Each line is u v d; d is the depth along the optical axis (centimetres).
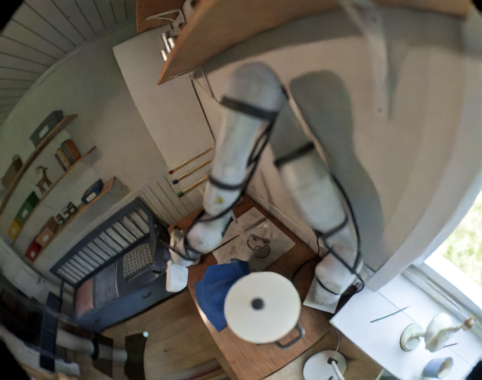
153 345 99.7
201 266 75.3
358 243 28.1
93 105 86.9
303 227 65.8
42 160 69.0
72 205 93.1
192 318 123.6
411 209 20.9
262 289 30.5
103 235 132.7
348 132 27.0
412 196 20.0
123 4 43.4
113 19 53.0
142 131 122.7
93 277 124.0
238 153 26.8
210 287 58.0
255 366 35.6
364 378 22.2
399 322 26.2
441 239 23.5
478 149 5.7
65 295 95.2
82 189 105.5
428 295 26.0
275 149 30.3
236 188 30.9
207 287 58.8
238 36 25.5
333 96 25.2
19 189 52.8
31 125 50.0
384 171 23.8
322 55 21.3
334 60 20.3
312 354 40.4
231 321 26.6
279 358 36.6
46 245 73.2
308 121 34.3
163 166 147.3
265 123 30.4
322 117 30.4
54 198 86.7
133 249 147.6
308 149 26.4
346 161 31.1
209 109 82.5
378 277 34.8
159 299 132.0
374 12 8.8
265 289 30.3
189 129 91.2
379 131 21.1
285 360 35.4
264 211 92.5
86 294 100.6
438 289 22.9
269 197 80.2
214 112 79.0
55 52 33.7
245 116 23.6
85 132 91.3
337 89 23.6
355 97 21.6
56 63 44.0
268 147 55.7
